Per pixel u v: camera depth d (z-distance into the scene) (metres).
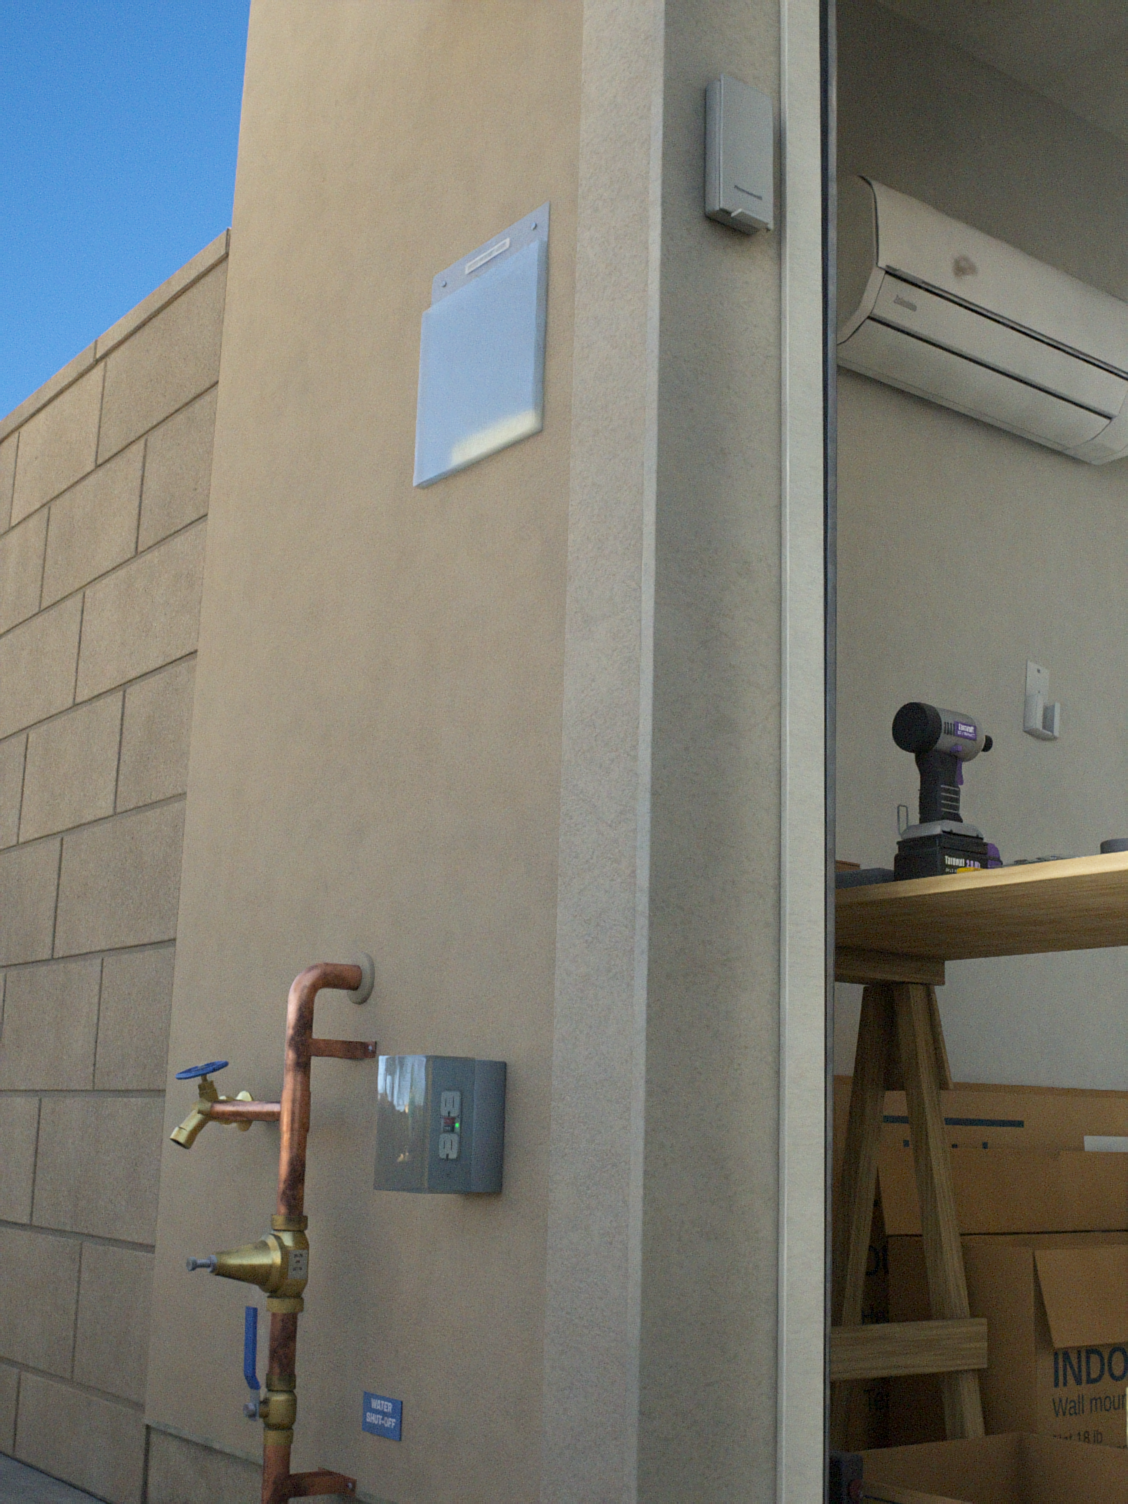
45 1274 2.631
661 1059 1.596
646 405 1.731
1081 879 1.818
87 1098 2.600
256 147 2.631
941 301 3.014
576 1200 1.642
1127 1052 3.314
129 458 2.845
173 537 2.663
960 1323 2.373
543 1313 1.665
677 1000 1.617
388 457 2.156
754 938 1.685
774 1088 1.671
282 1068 2.139
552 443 1.875
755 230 1.818
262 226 2.567
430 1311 1.814
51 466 3.144
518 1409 1.673
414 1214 1.864
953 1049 3.030
